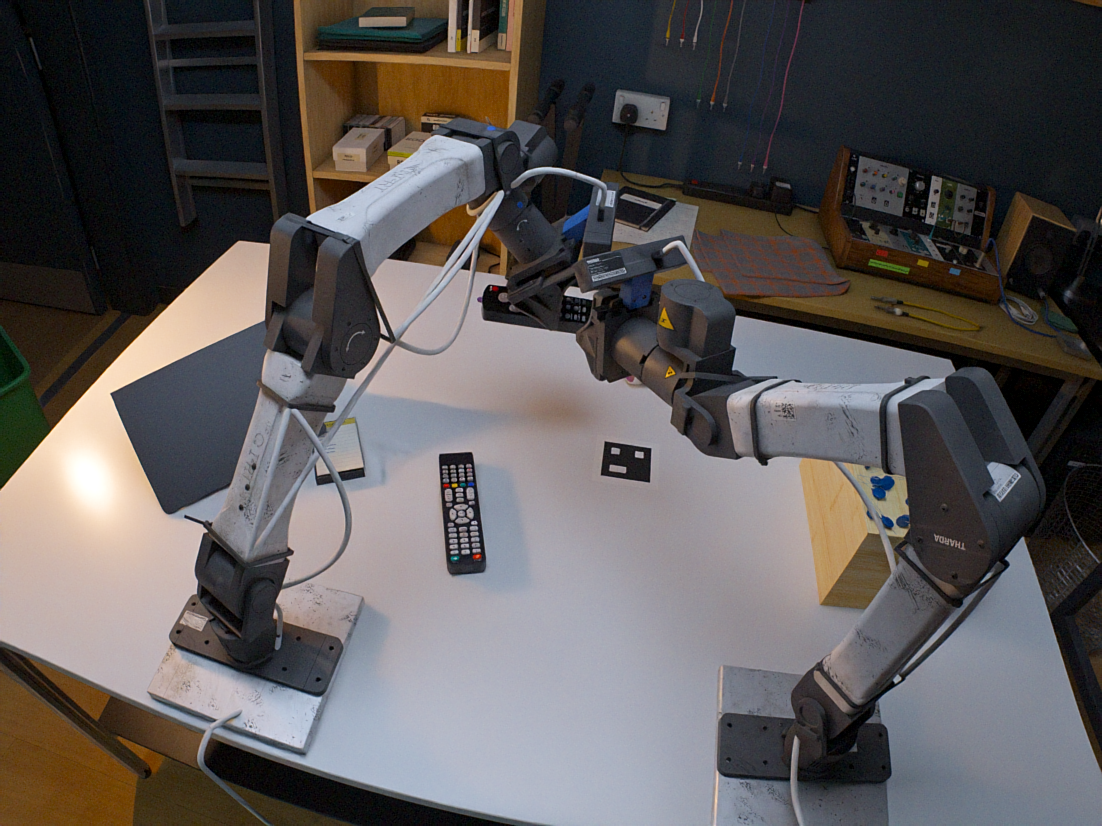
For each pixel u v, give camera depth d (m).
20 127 1.769
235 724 0.585
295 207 2.059
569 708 0.666
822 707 0.534
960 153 1.615
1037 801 0.579
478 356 1.106
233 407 0.858
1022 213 1.494
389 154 1.587
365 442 0.931
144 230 2.190
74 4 1.555
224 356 0.867
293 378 0.545
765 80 1.604
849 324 1.423
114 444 0.867
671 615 0.766
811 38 1.506
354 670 0.671
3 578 0.665
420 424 0.970
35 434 1.391
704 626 0.757
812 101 1.616
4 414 1.290
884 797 0.581
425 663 0.689
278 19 1.643
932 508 0.377
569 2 1.547
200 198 2.074
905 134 1.619
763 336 1.238
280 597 0.709
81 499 0.782
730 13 1.458
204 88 1.801
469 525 0.814
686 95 1.669
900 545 0.425
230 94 1.750
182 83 1.793
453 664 0.692
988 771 0.611
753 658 0.728
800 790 0.591
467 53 1.438
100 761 1.118
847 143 1.672
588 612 0.760
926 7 1.382
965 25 1.386
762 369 1.157
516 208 0.716
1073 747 0.628
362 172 1.625
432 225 2.015
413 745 0.616
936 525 0.377
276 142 1.840
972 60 1.440
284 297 0.540
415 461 0.914
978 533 0.349
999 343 1.352
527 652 0.713
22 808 1.017
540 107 1.337
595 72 1.664
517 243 0.741
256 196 2.047
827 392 0.474
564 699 0.674
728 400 0.546
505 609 0.752
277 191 1.921
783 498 0.926
